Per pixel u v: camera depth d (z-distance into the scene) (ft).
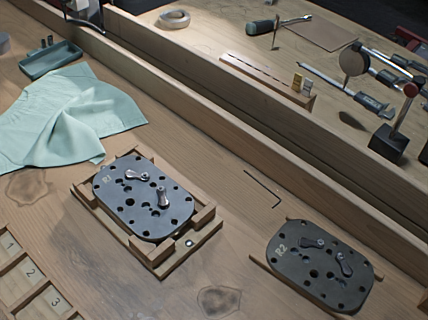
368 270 1.802
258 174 2.280
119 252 1.860
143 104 2.638
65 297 1.591
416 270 1.800
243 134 2.216
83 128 2.332
